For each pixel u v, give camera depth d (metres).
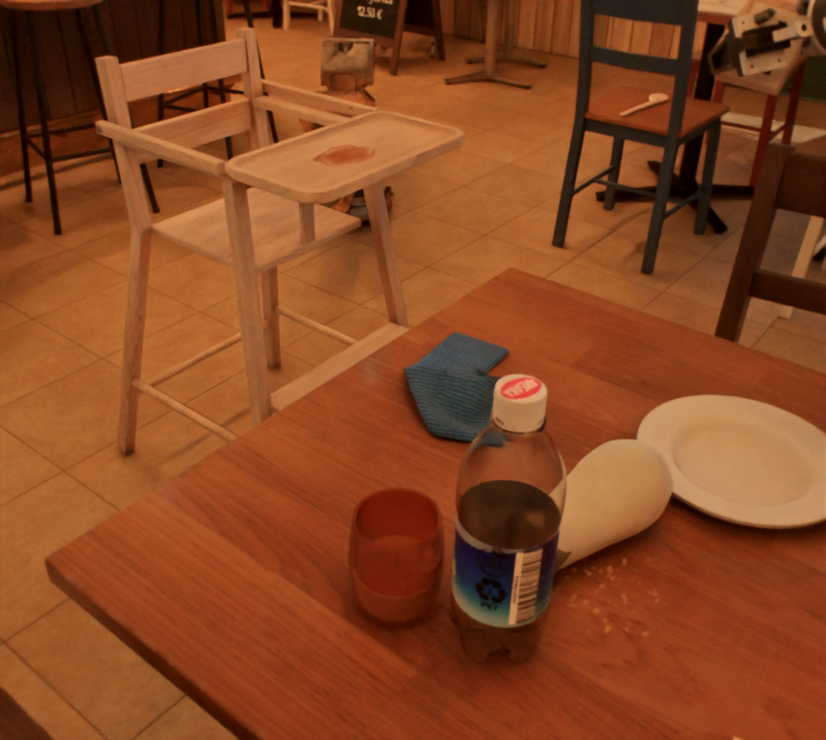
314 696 0.596
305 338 2.437
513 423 0.523
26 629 1.561
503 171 3.602
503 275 1.145
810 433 0.827
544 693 0.600
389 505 0.664
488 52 4.731
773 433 0.837
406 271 2.802
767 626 0.653
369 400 0.897
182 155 1.454
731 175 3.598
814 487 0.765
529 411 0.517
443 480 0.791
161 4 3.279
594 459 0.709
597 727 0.578
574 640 0.639
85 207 3.216
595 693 0.601
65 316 2.524
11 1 2.705
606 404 0.897
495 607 0.580
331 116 1.709
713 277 2.796
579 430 0.858
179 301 2.610
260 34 5.752
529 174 3.576
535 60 5.115
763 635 0.645
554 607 0.666
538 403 0.518
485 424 0.854
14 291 2.650
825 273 2.832
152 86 1.619
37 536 1.760
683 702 0.596
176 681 0.624
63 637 1.547
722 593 0.680
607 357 0.975
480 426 0.851
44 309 2.557
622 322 1.043
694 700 0.597
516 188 3.440
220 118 1.772
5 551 1.724
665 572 0.698
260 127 1.848
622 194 3.318
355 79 3.094
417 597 0.626
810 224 2.440
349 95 2.919
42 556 1.713
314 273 2.781
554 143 3.919
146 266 1.742
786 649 0.635
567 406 0.893
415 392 0.875
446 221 3.151
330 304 2.607
